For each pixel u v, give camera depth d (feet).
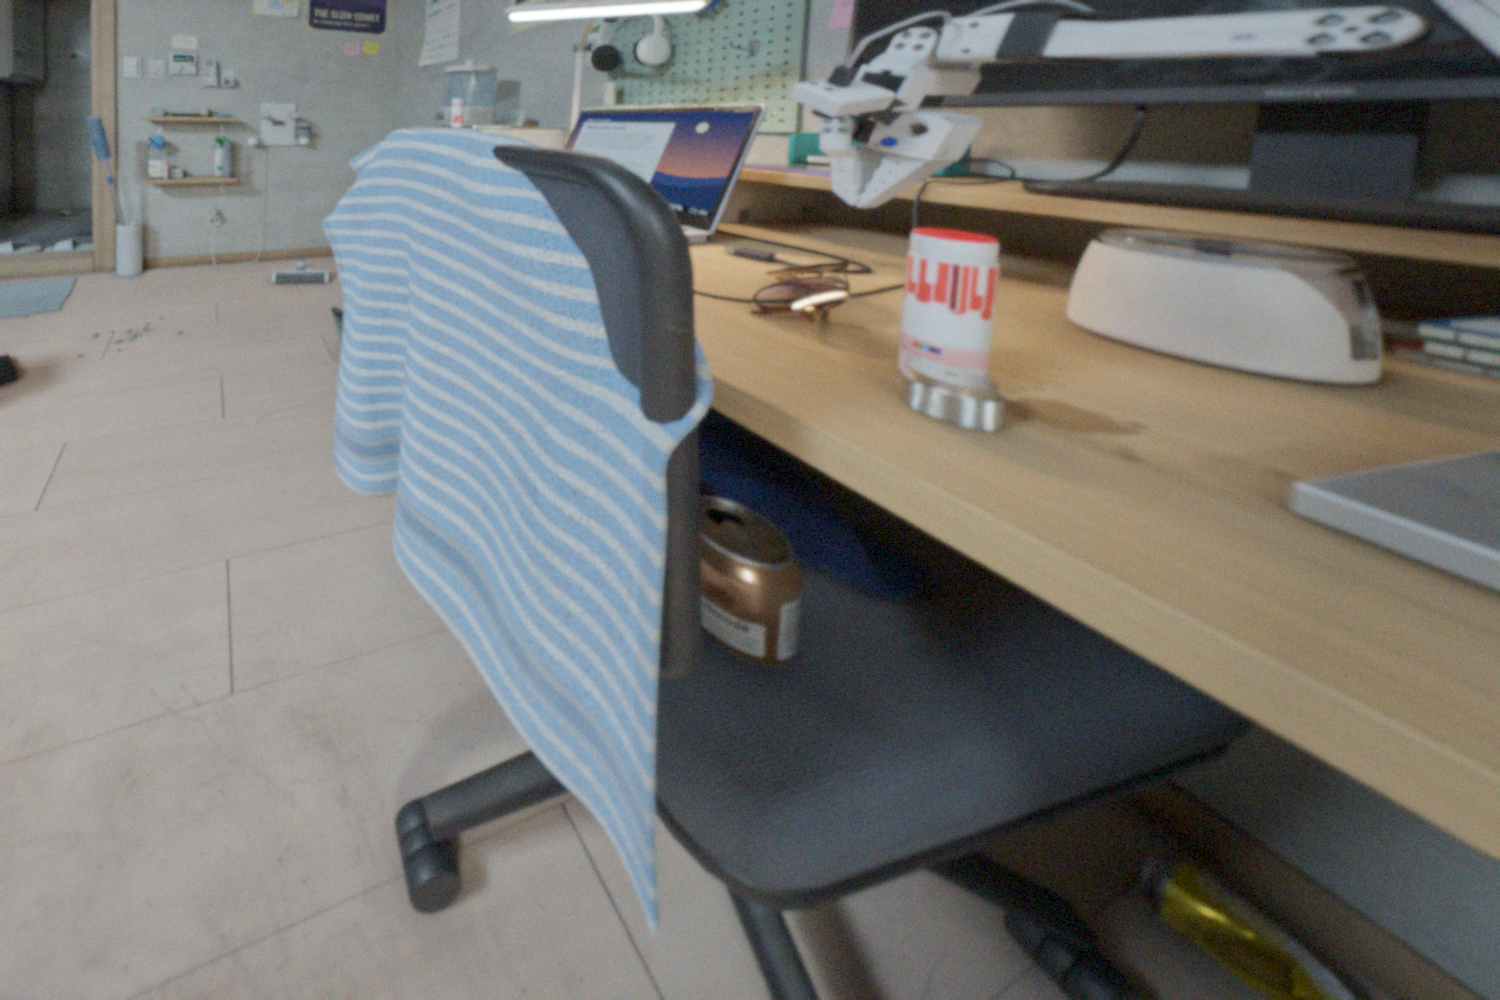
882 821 0.797
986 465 0.651
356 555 2.508
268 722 1.809
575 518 0.811
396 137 1.470
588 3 2.283
